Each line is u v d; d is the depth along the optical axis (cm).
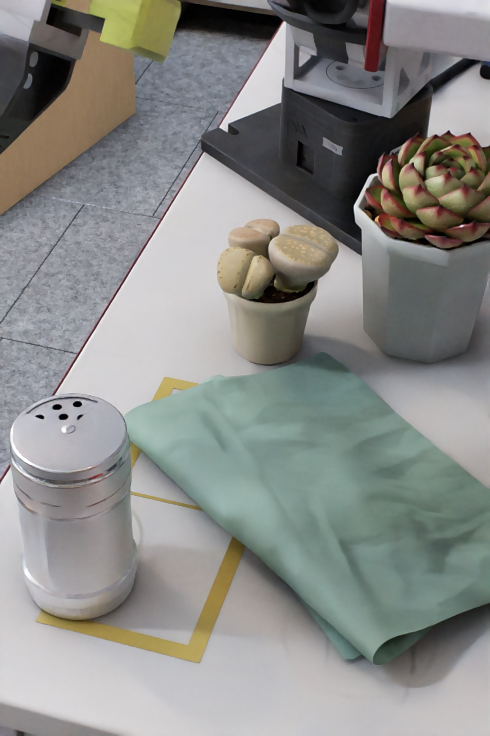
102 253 239.4
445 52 36.2
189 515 67.8
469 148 72.9
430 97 88.0
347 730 58.3
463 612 63.4
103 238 243.0
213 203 89.6
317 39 82.6
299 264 72.4
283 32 108.9
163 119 275.8
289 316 74.3
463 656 61.5
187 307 80.9
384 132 86.6
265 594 64.0
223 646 61.6
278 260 72.9
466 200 69.8
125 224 246.5
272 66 104.5
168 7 48.3
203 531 67.0
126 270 235.7
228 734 58.0
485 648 61.9
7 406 207.9
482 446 72.2
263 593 64.1
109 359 77.1
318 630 62.4
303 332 76.9
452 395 75.3
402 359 77.6
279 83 102.4
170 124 274.3
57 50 48.8
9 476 69.7
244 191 90.8
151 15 47.4
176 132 271.9
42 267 235.8
